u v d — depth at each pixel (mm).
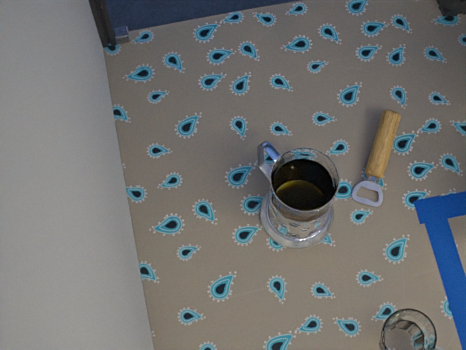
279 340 878
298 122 986
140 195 948
